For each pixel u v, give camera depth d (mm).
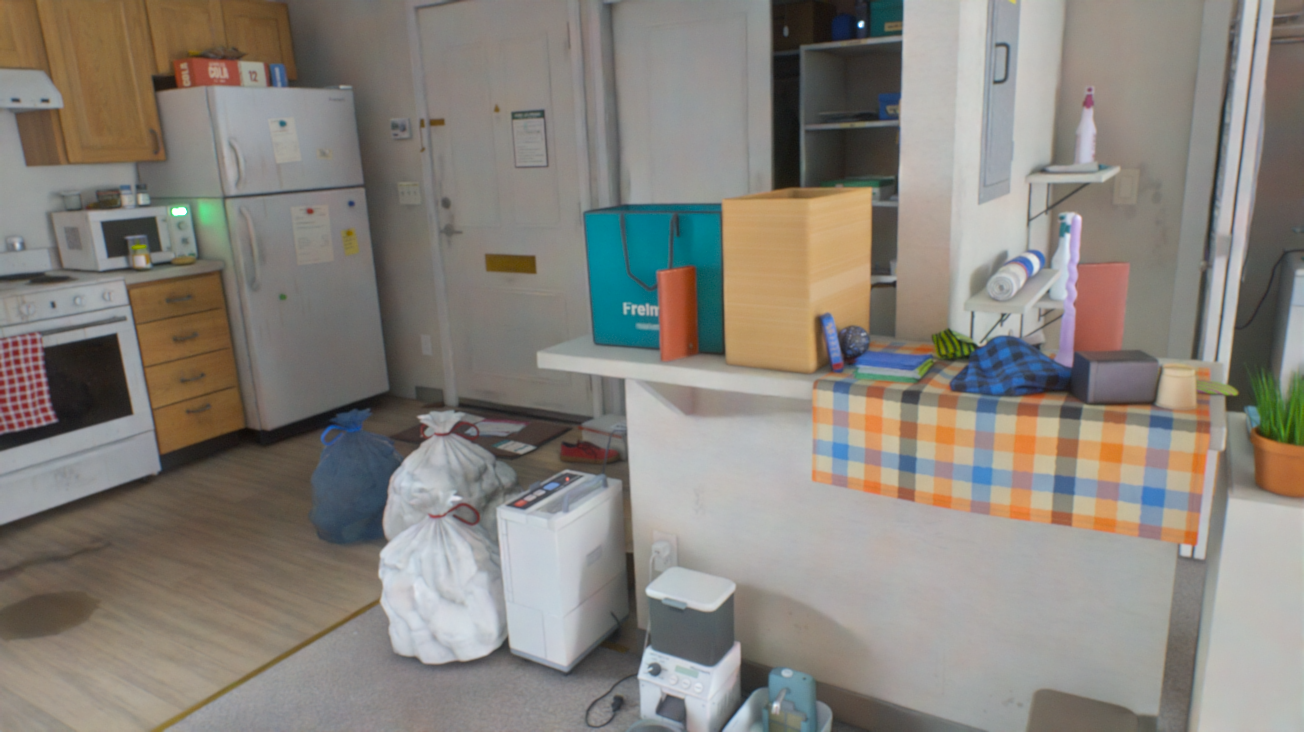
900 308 1909
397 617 2406
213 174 3934
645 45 3723
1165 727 2027
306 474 3877
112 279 3598
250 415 4229
